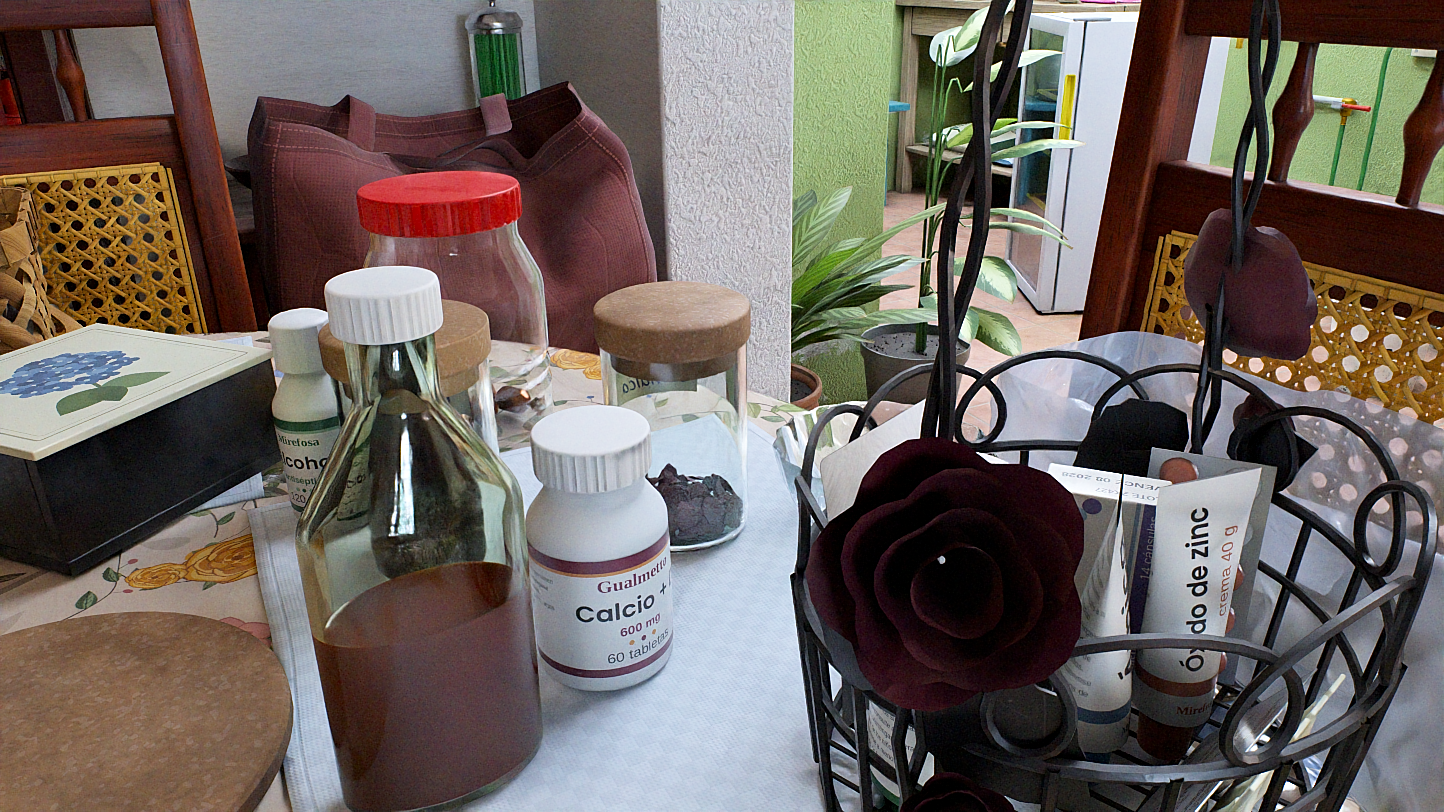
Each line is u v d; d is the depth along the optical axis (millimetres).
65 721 399
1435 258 506
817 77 2237
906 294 3438
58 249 1260
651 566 413
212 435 577
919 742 284
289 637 463
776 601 485
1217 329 398
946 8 4348
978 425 2478
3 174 854
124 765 376
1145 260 651
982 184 235
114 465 524
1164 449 402
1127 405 427
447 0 1720
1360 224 535
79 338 632
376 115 1249
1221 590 353
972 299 3377
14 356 605
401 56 1719
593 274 1093
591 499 398
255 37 1617
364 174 1012
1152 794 364
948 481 236
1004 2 232
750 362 1565
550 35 1723
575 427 409
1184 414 423
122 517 532
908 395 2299
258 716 398
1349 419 358
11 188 781
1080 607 240
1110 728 350
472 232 592
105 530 524
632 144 1481
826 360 2518
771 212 1489
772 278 1530
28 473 492
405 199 585
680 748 395
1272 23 339
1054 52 2075
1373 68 3323
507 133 1306
